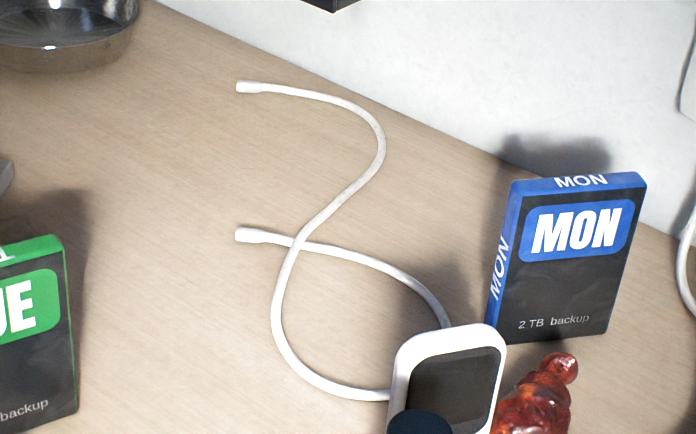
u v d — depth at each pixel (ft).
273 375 2.163
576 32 2.608
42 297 1.842
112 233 2.495
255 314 2.307
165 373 2.144
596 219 2.133
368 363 2.212
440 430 1.502
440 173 2.808
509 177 2.819
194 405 2.080
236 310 2.312
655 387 2.222
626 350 2.307
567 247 2.157
